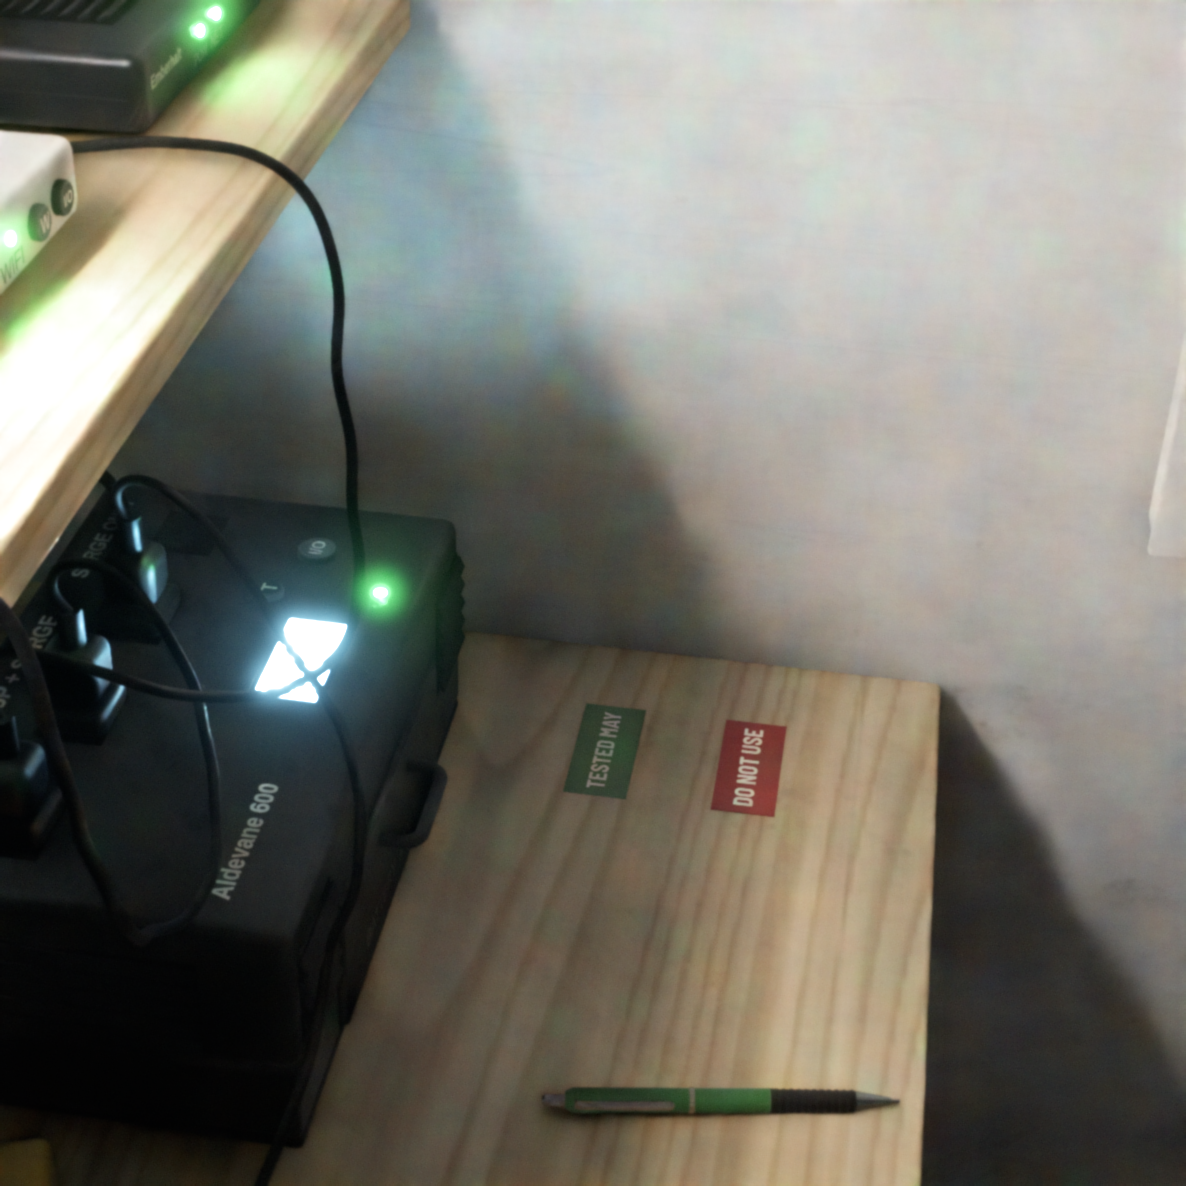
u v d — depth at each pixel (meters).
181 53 0.793
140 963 0.769
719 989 0.901
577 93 0.959
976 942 1.197
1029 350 0.993
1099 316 0.978
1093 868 1.155
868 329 1.000
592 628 1.119
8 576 0.554
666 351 1.023
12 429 0.599
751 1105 0.838
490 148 0.980
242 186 0.743
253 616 0.919
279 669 0.886
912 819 0.997
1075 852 1.151
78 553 0.956
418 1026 0.879
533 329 1.028
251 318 1.049
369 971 0.904
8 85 0.763
